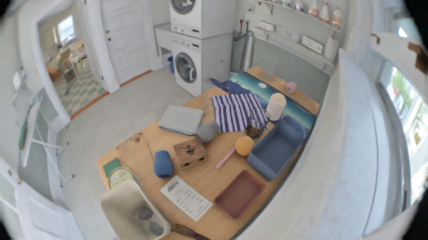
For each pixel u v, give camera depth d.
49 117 1.364
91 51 1.712
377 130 0.080
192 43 1.553
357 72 0.207
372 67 0.223
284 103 0.607
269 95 0.793
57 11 1.449
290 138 0.563
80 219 0.836
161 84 2.377
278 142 0.581
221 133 0.615
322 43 0.995
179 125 0.618
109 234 0.845
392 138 0.078
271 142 0.582
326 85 1.196
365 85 0.163
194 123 0.626
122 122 1.813
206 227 0.369
